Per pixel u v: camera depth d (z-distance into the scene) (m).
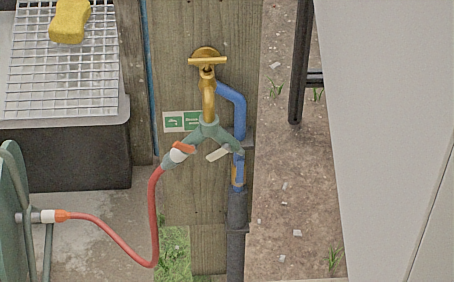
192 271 2.476
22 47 2.676
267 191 2.684
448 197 0.953
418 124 1.012
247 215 2.202
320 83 2.697
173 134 1.952
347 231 1.546
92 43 2.694
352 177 1.484
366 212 1.356
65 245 2.557
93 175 2.610
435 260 1.059
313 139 2.811
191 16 1.674
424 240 1.021
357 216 1.439
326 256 2.543
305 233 2.591
